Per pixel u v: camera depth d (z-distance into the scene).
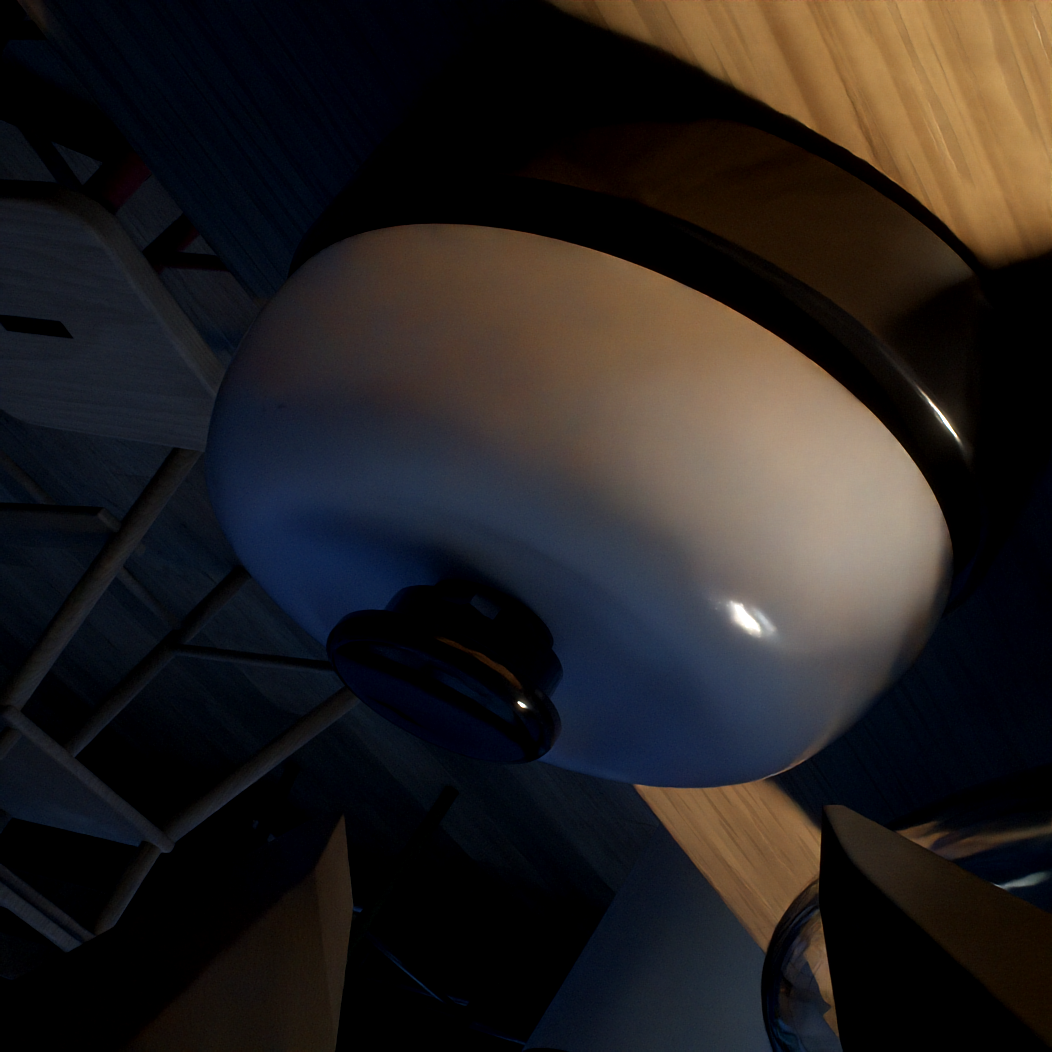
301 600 0.215
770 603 0.177
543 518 0.175
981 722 0.266
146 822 2.363
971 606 0.243
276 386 0.187
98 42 0.227
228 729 3.674
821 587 0.179
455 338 0.176
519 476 0.173
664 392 0.173
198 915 0.122
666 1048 2.032
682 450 0.172
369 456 0.180
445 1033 3.452
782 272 0.179
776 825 0.327
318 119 0.221
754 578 0.175
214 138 0.233
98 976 0.111
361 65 0.209
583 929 3.708
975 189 0.183
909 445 0.191
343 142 0.222
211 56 0.220
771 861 0.341
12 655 3.901
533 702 0.188
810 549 0.177
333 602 0.213
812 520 0.176
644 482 0.172
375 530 0.195
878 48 0.174
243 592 3.076
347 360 0.181
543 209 0.186
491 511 0.177
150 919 0.122
